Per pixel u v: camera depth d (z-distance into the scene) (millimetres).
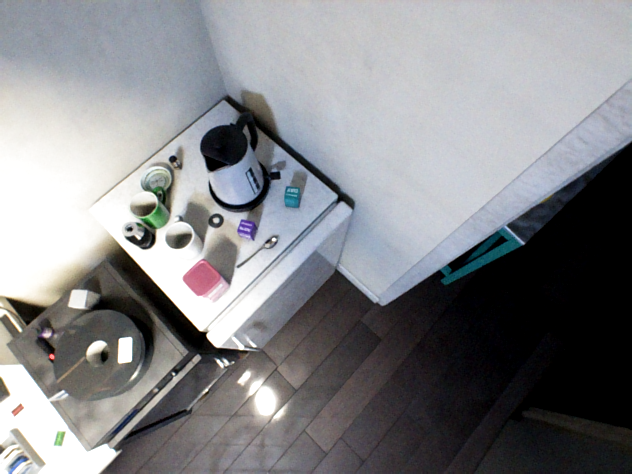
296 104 919
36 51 709
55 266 1161
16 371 978
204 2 882
